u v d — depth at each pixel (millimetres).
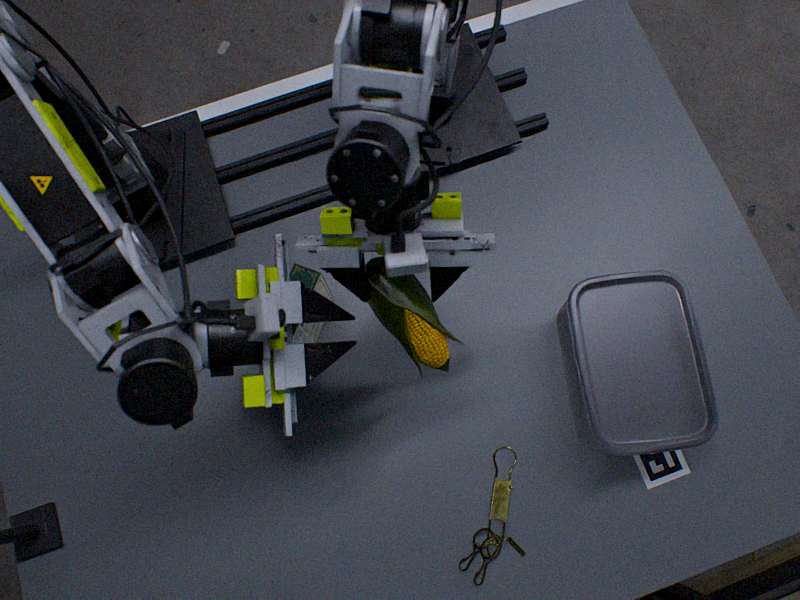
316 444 842
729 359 857
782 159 1723
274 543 811
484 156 943
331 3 1887
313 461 836
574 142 946
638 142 943
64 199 508
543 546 802
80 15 1900
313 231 919
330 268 626
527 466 828
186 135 935
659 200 919
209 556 809
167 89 1825
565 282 890
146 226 888
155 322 519
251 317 534
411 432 843
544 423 841
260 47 1853
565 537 804
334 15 1876
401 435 842
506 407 848
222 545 812
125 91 1827
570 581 791
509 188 929
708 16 1846
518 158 941
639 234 906
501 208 921
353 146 457
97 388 868
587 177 931
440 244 596
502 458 831
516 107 963
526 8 1012
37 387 870
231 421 852
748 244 898
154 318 517
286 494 826
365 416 849
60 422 857
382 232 586
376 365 867
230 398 860
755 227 1674
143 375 482
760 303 876
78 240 896
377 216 577
